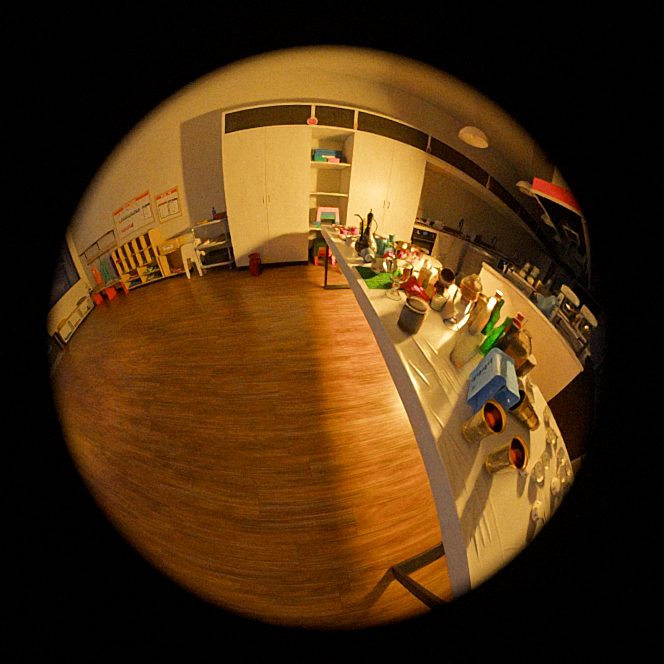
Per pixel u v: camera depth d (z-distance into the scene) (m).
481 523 0.161
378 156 1.596
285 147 1.403
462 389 0.440
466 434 0.319
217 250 2.639
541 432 0.275
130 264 2.060
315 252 2.651
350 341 1.622
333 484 0.813
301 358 1.453
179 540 0.349
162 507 0.461
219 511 0.592
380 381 1.336
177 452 0.772
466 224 2.919
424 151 1.470
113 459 0.485
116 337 1.375
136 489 0.447
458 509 0.207
